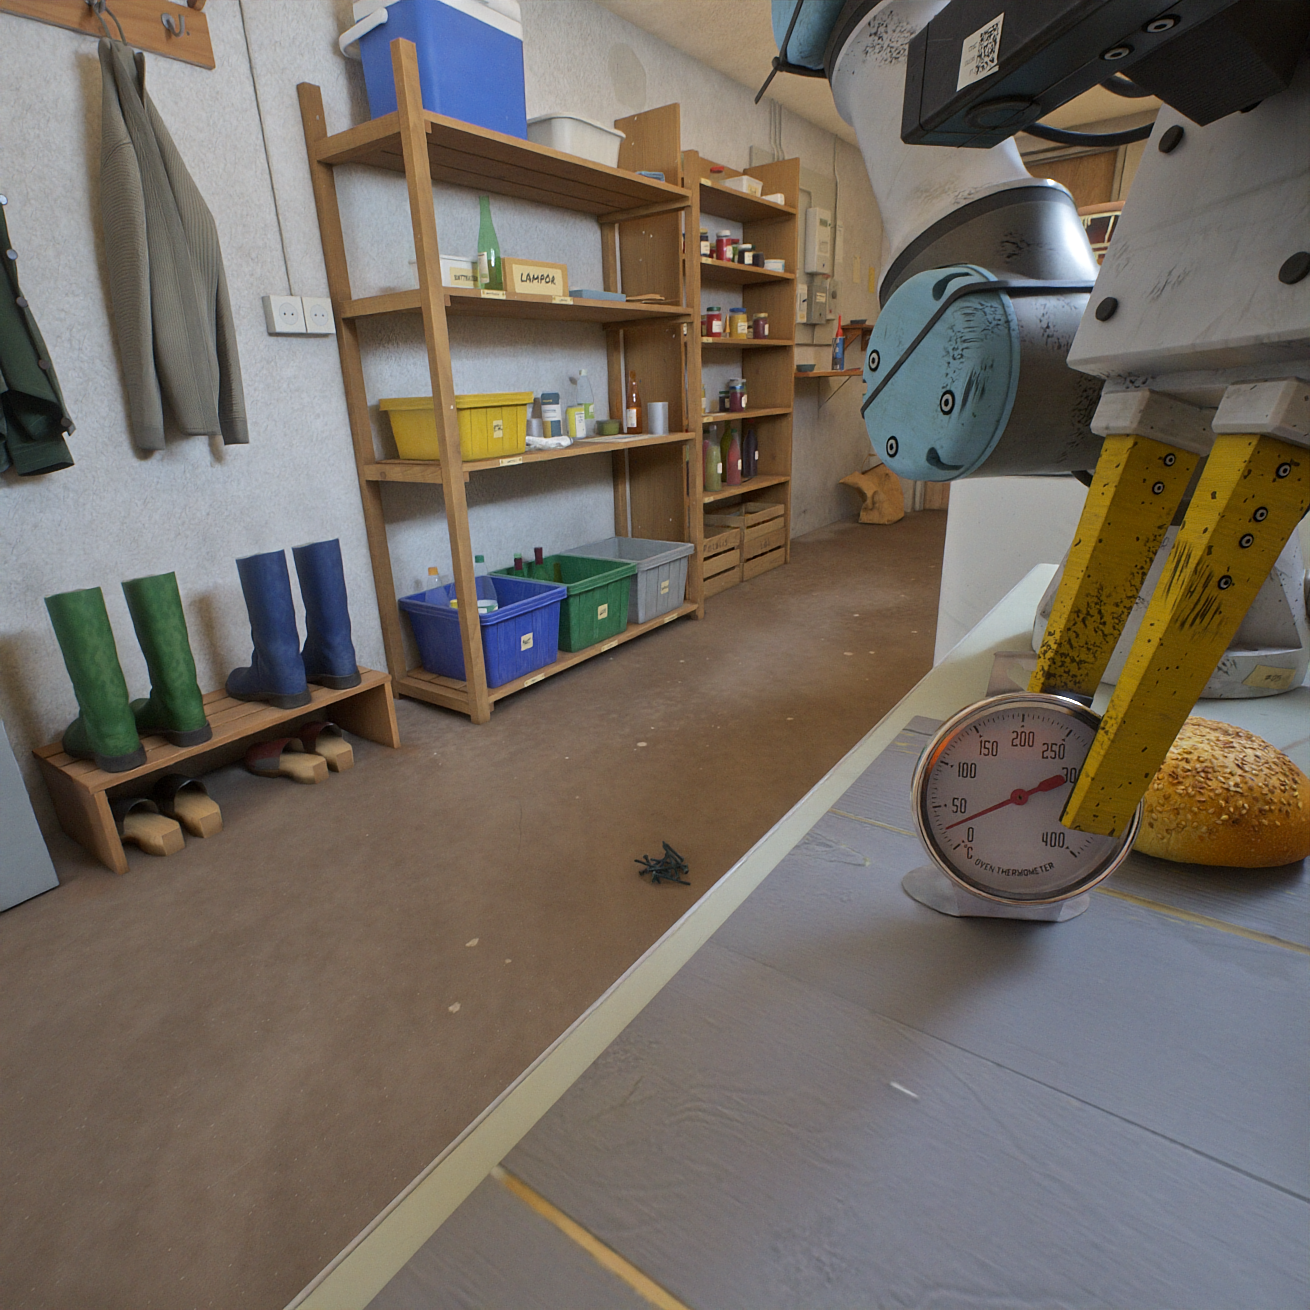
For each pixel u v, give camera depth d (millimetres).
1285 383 169
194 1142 1001
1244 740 258
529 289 2195
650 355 2994
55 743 1706
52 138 1539
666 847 1508
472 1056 1114
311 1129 1012
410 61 1692
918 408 340
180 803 1774
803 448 4514
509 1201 157
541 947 1327
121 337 1649
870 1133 168
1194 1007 197
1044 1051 186
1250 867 244
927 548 4198
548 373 2753
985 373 305
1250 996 200
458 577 2081
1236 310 175
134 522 1773
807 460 4585
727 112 3342
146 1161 979
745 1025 198
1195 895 238
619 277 2967
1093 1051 186
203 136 1750
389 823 1732
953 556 909
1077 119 4091
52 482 1635
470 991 1236
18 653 1640
